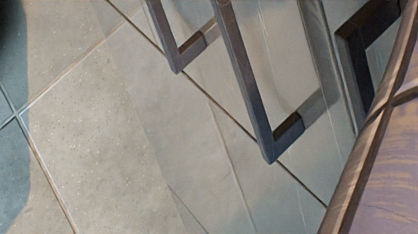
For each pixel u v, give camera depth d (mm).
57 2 1138
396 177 78
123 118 1252
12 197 1193
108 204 1286
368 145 84
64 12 1148
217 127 791
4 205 1190
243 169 781
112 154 1262
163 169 1161
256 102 551
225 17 516
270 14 537
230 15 518
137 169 1295
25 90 1153
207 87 755
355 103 399
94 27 1180
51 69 1164
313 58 510
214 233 1058
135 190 1305
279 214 746
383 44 422
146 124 1111
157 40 835
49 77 1166
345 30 382
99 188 1268
